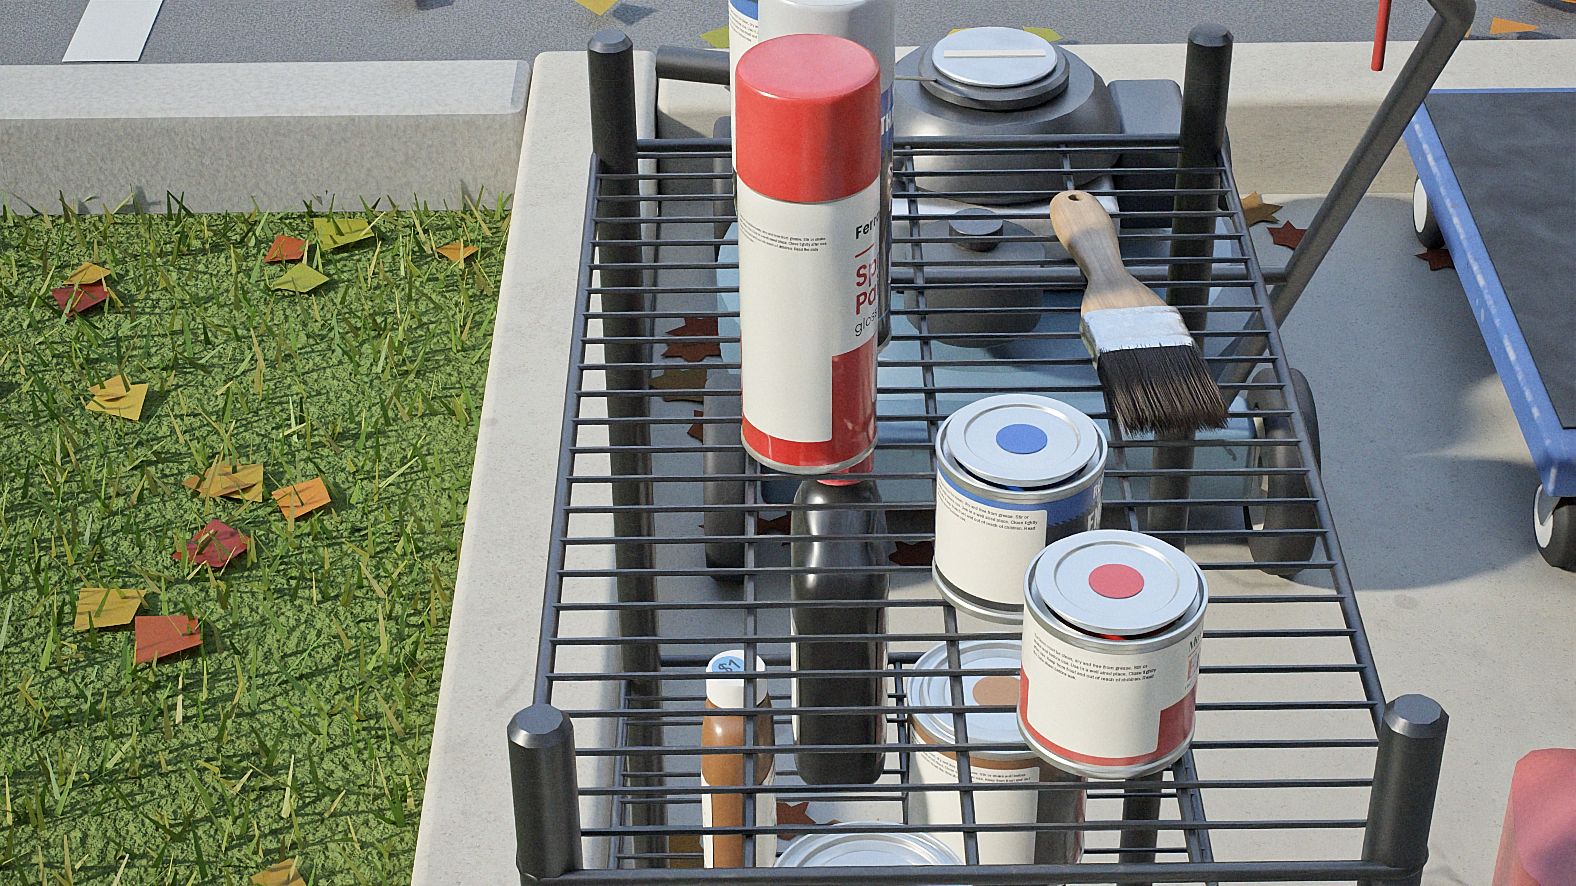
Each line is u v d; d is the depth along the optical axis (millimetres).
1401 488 2751
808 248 1201
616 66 1489
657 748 1114
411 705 2499
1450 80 3201
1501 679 2504
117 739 2468
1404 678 2506
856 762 1632
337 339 2993
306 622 2606
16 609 2625
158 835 2364
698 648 2550
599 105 1505
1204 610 1073
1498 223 2851
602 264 1428
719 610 2597
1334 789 2383
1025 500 1140
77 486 2792
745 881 1054
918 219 1468
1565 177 2930
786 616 2588
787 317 1223
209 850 2348
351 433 2867
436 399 2918
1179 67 3233
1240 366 2346
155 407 2910
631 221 1467
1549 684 2498
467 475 2803
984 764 1510
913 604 1192
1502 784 2387
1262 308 1389
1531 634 2558
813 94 1160
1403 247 3140
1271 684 2501
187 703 2509
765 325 1232
